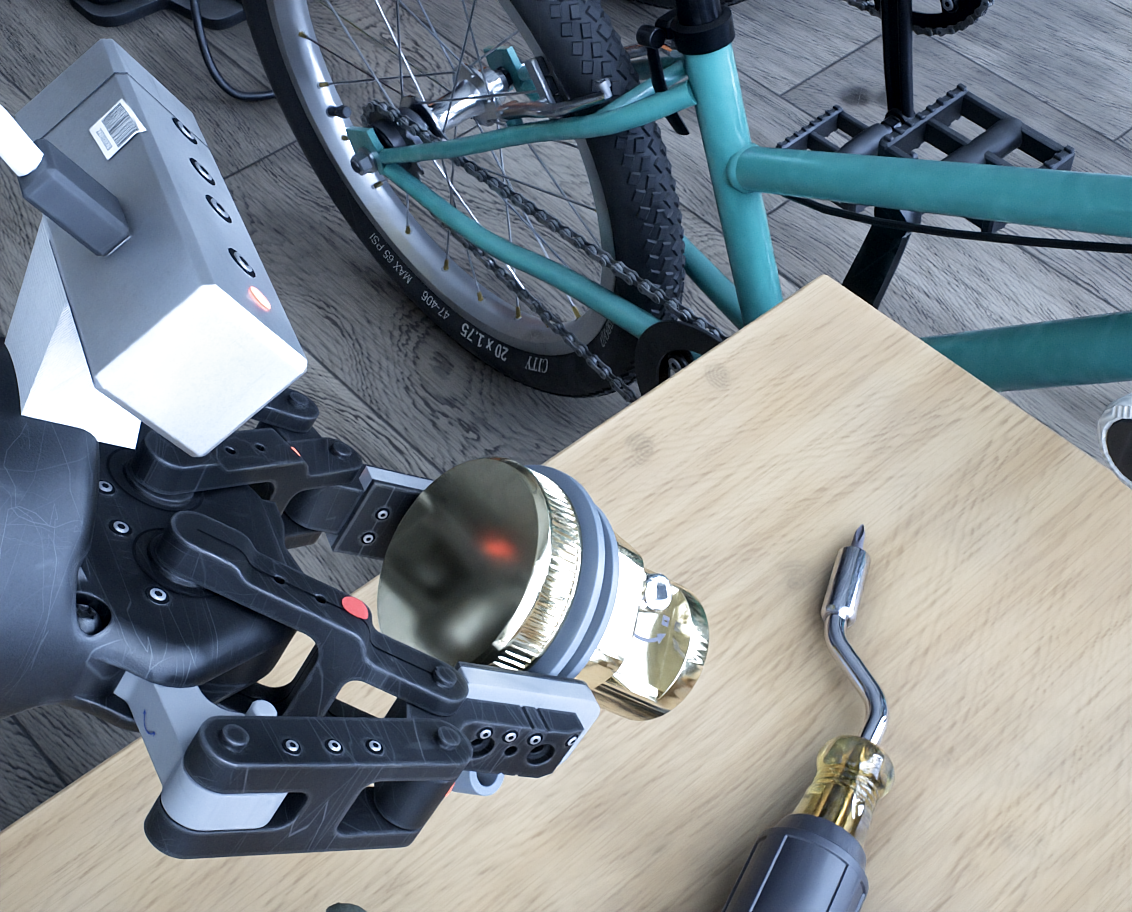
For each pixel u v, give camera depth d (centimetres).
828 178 91.6
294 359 26.1
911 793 55.4
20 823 54.9
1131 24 174.8
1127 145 162.0
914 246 152.8
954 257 151.8
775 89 168.0
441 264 142.1
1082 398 140.4
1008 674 58.5
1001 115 106.6
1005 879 53.4
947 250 152.4
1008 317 146.7
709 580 61.2
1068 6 177.0
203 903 53.0
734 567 61.5
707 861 53.9
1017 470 64.5
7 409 28.7
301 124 142.9
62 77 30.9
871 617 60.1
